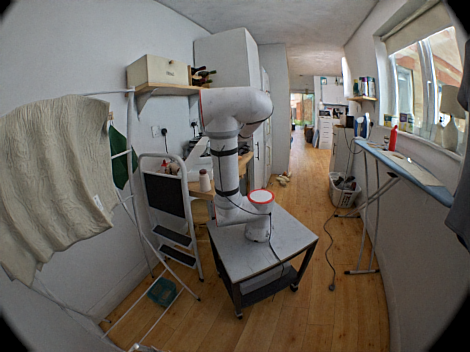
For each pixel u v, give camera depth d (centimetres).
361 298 53.4
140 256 94.4
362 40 93.0
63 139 18.0
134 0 55.0
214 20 123.3
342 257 93.7
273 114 237.3
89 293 47.7
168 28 95.2
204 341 50.3
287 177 253.5
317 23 110.9
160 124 111.7
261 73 166.6
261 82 171.0
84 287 46.2
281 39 173.4
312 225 139.8
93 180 27.1
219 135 43.6
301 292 76.6
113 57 62.6
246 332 55.9
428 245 26.1
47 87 31.5
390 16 31.8
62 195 17.1
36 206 12.2
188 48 125.5
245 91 40.3
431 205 32.3
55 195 15.8
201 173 75.7
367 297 51.5
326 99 369.2
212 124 42.6
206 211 110.9
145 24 73.9
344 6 63.6
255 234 63.9
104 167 31.7
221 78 133.4
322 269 89.7
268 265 51.7
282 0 82.4
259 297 64.5
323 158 327.9
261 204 58.3
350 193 144.2
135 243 91.6
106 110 26.1
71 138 19.1
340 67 257.9
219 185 53.4
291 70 354.3
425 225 33.9
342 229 123.6
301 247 57.3
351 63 144.0
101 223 23.7
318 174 251.2
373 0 35.3
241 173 117.3
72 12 23.2
